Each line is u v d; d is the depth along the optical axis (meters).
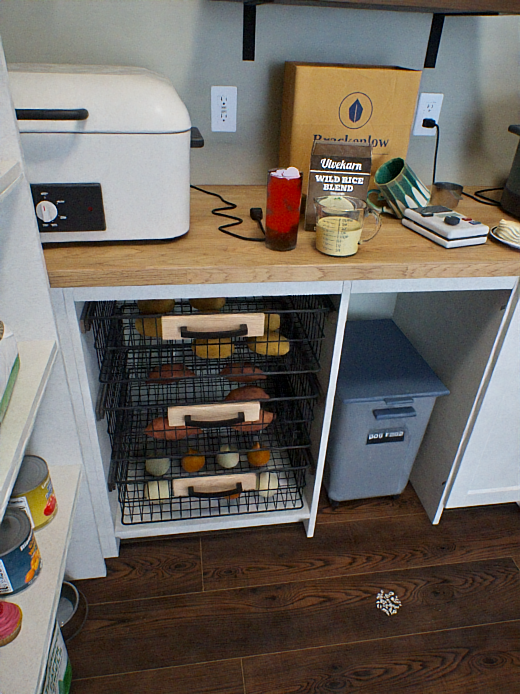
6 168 0.772
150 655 1.243
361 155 1.092
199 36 1.297
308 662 1.245
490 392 1.306
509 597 1.413
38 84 0.903
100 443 1.256
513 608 1.386
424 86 1.443
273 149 1.474
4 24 1.224
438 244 1.156
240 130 1.433
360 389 1.390
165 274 0.990
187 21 1.276
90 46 1.274
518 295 1.161
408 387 1.407
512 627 1.341
